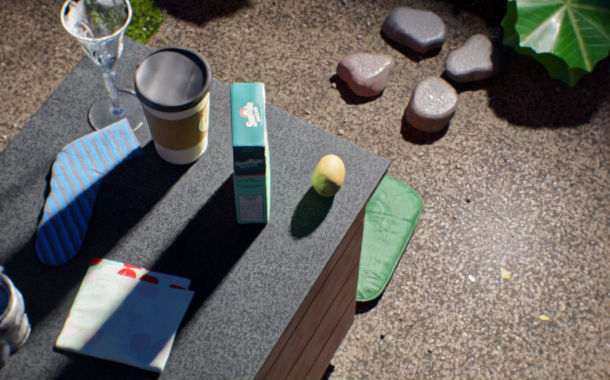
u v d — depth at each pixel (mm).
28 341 1382
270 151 1530
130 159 1520
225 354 1376
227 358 1373
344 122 2225
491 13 2357
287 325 1397
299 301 1414
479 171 2171
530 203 2134
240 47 2317
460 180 2159
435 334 1991
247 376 1362
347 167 1518
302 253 1449
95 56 1419
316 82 2275
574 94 2269
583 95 2268
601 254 2079
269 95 2256
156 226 1467
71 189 1484
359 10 2374
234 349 1379
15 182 1498
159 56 1427
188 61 1427
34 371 1362
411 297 2028
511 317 2010
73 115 1555
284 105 2245
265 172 1371
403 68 2298
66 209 1469
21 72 2273
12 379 1357
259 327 1395
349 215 1480
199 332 1390
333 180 1459
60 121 1550
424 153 2191
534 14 2151
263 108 1350
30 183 1498
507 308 2019
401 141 2205
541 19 2153
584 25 2156
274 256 1446
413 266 2060
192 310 1406
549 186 2154
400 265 2061
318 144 1537
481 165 2178
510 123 2231
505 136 2214
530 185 2155
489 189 2149
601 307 2023
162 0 2376
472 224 2108
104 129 1532
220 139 1539
